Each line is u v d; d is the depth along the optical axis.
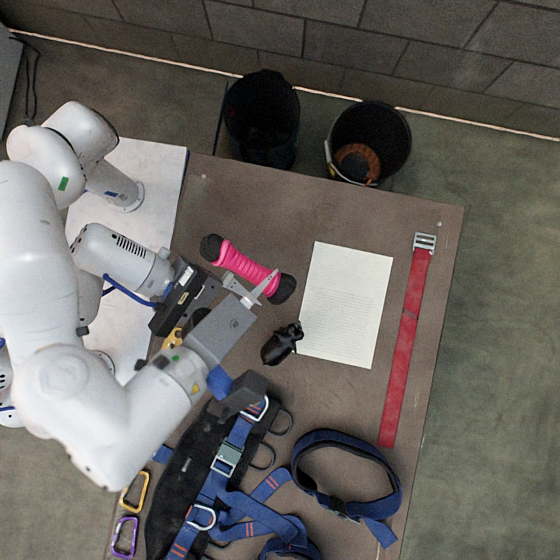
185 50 1.482
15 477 1.517
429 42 1.174
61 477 1.517
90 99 1.582
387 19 1.117
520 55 1.151
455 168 1.566
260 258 0.830
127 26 1.407
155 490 0.796
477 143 1.570
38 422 0.270
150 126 1.576
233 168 0.838
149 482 0.810
